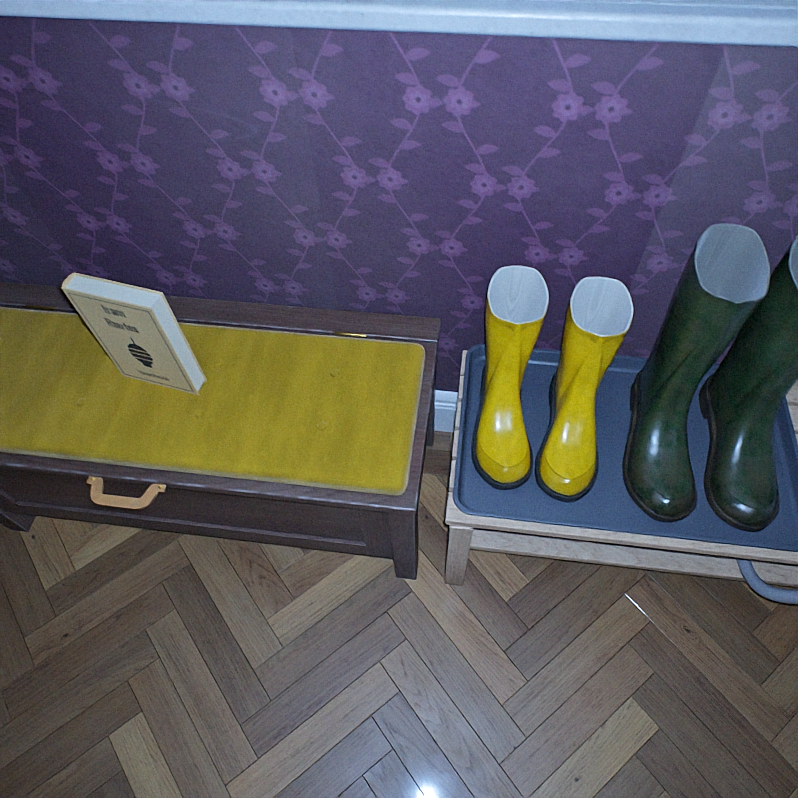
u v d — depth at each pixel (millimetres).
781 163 840
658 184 892
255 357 1074
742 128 806
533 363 1206
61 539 1395
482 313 1171
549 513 1034
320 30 773
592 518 1027
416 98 831
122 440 988
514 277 992
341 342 1087
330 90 838
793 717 1161
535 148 870
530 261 1047
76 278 892
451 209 978
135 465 989
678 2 699
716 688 1193
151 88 871
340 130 887
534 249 1024
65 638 1276
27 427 1007
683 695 1187
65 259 1200
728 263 919
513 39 752
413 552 1177
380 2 715
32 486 1197
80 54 842
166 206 1051
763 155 834
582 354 957
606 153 862
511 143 868
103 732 1178
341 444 973
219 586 1327
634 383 1135
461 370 1206
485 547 1237
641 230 963
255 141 921
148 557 1367
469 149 885
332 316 1176
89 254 1179
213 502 1140
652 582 1307
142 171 996
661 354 990
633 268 1030
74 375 1063
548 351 1188
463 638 1255
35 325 1128
